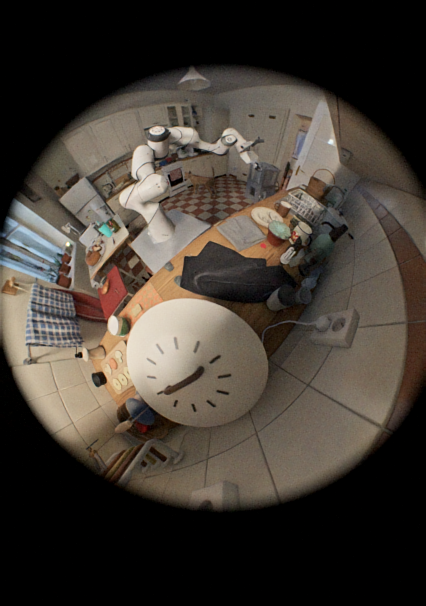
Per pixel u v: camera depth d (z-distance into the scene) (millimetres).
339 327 161
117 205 1238
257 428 117
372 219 162
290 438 60
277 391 193
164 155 306
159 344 178
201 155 1471
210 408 138
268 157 1336
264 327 416
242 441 99
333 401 67
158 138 180
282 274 477
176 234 644
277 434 80
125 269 1490
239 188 2176
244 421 157
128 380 308
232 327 200
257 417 149
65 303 301
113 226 693
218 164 1962
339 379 89
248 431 120
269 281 443
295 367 222
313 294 445
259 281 450
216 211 1827
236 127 968
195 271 478
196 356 173
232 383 158
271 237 483
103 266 769
